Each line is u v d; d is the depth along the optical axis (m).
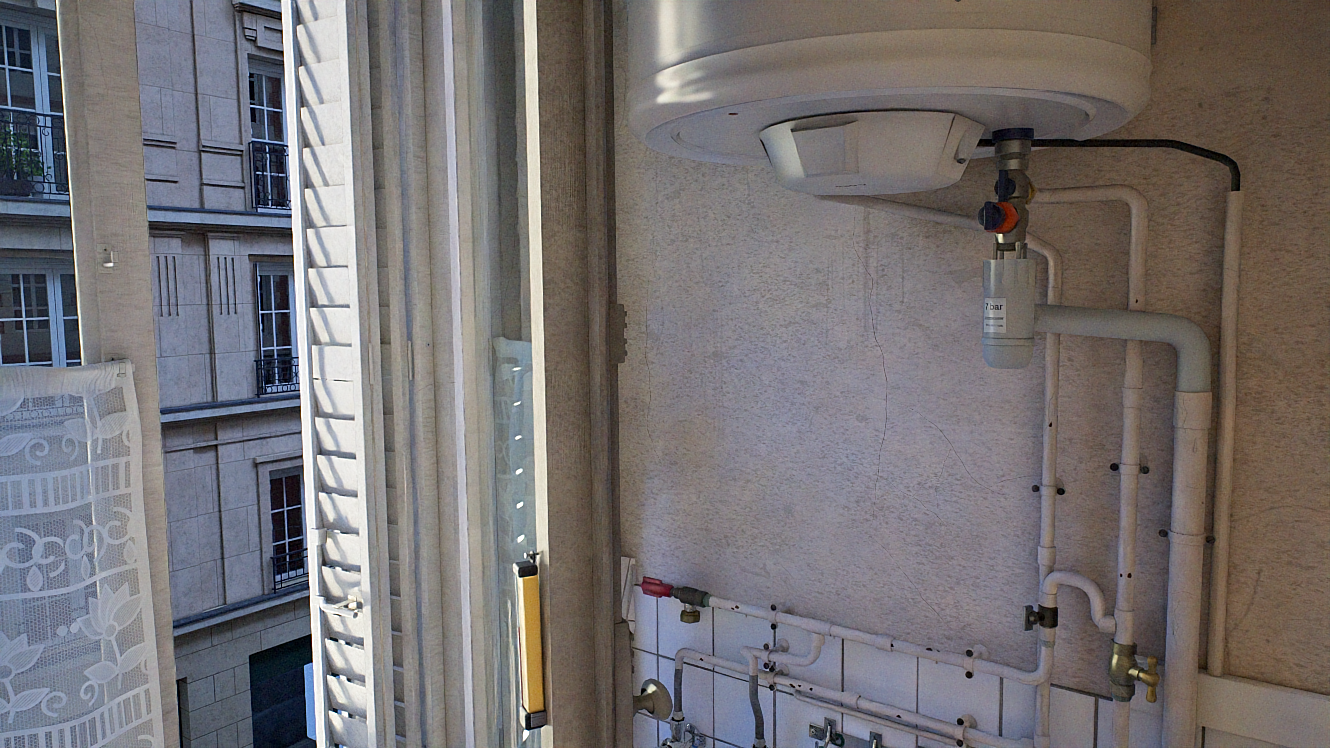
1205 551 1.014
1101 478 1.073
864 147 0.838
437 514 1.420
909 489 1.217
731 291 1.361
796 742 1.347
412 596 1.415
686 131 0.925
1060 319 0.986
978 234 1.136
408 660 1.422
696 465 1.426
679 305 1.421
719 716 1.429
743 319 1.353
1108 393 1.061
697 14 0.763
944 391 1.178
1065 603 1.109
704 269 1.387
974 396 1.155
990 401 1.144
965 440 1.167
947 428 1.180
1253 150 0.958
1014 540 1.140
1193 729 0.993
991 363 0.958
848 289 1.247
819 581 1.311
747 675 1.390
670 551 1.471
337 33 1.297
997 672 1.116
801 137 0.852
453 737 1.447
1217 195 0.981
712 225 1.372
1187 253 1.002
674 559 1.467
